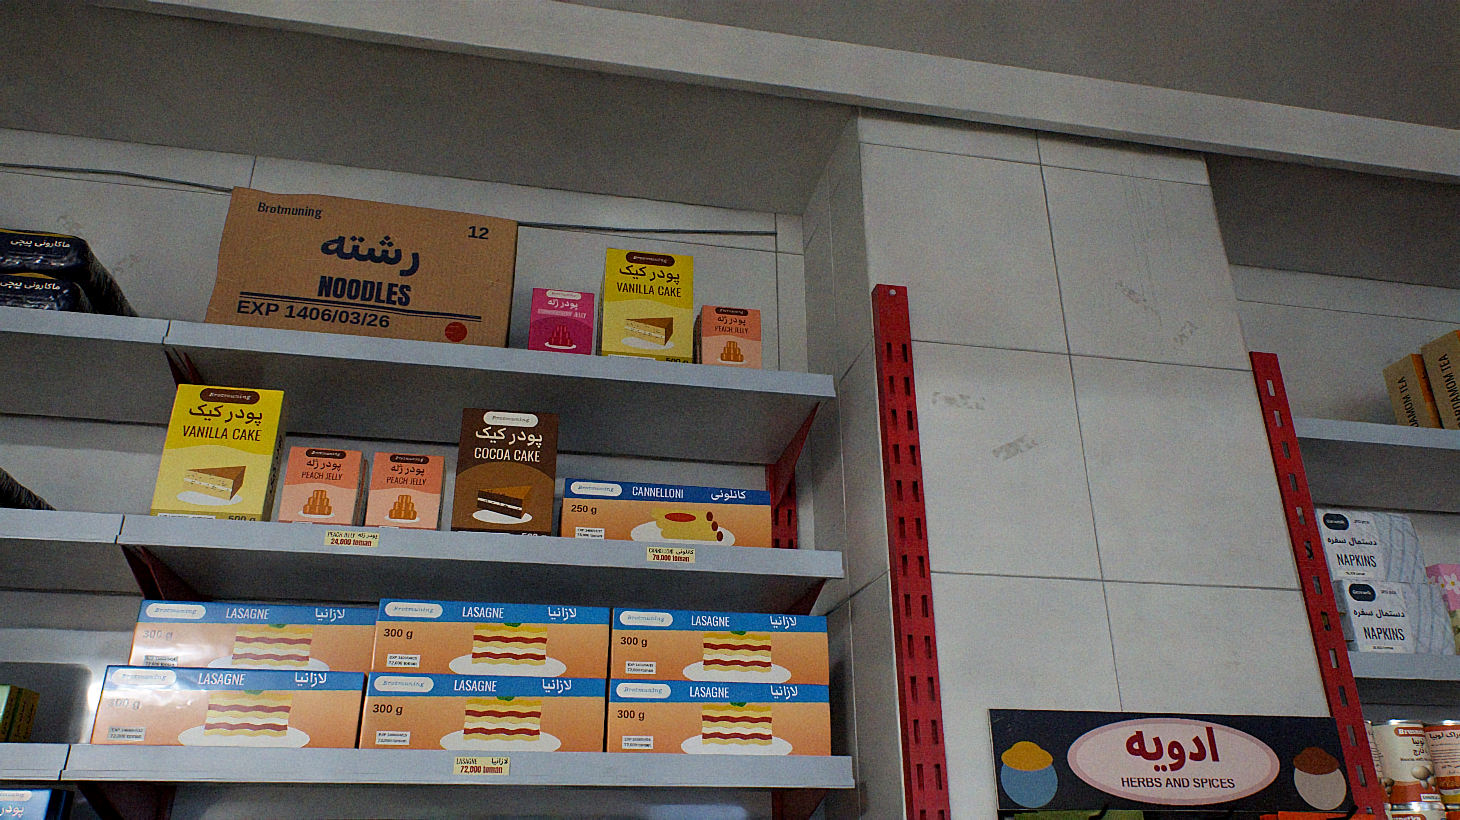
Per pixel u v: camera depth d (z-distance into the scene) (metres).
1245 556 1.425
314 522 1.233
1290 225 1.936
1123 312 1.549
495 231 1.440
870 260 1.497
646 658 1.234
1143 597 1.372
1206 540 1.423
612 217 1.831
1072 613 1.342
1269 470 1.489
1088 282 1.559
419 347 1.320
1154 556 1.398
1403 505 1.861
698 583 1.374
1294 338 2.023
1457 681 1.423
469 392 1.412
